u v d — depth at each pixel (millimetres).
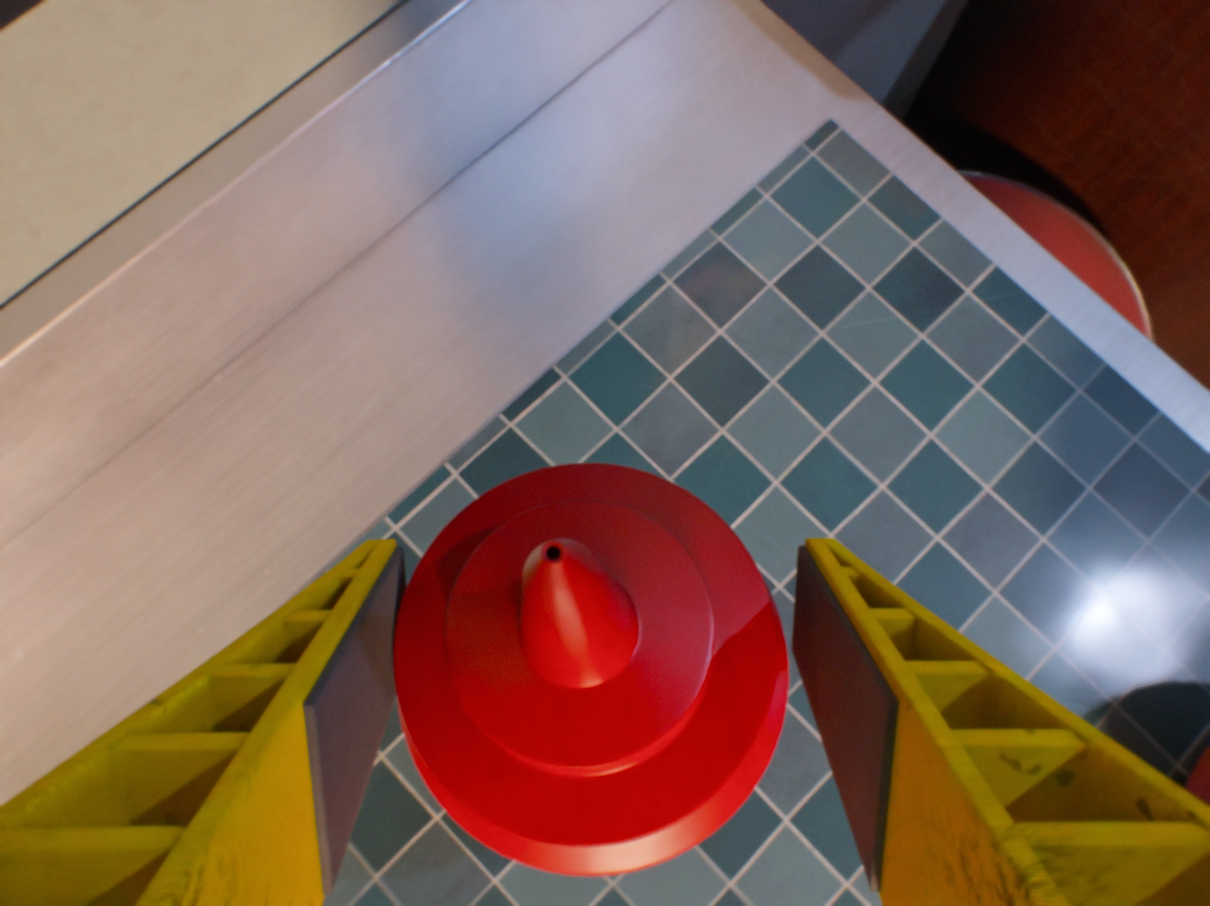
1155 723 374
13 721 359
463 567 120
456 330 404
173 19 275
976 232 425
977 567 387
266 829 82
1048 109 948
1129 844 71
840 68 787
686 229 419
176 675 365
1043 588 386
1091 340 414
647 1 431
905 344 409
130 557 375
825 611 119
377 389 396
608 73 437
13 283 303
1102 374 409
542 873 352
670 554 119
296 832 90
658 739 112
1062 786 85
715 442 395
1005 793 85
